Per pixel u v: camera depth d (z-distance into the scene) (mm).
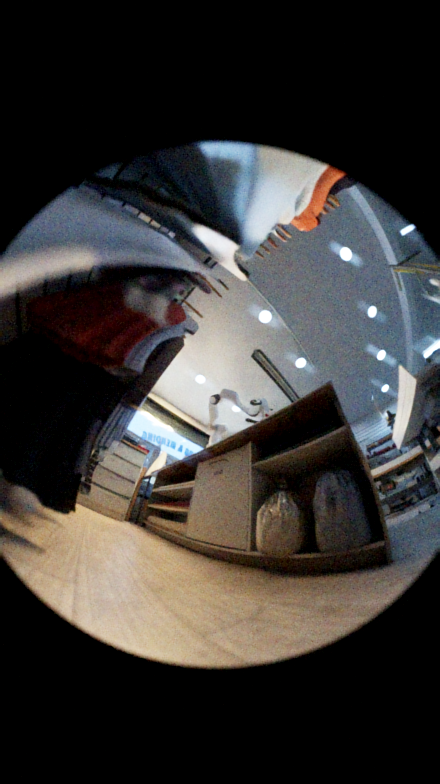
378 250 794
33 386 165
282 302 1917
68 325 178
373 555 192
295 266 1480
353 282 1364
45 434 158
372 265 1026
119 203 142
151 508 1676
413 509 648
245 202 115
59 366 223
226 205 138
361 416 3332
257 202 88
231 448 1121
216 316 2227
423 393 431
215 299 2028
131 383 430
